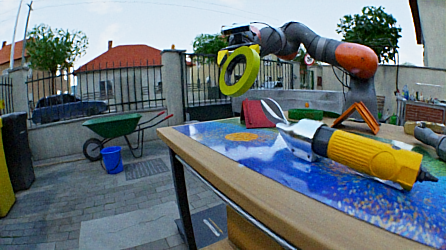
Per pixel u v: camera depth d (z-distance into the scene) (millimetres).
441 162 171
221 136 395
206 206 1360
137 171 1961
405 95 2794
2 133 920
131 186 1618
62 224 905
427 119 3048
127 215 1178
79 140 2499
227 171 229
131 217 1162
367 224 110
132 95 3025
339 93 1729
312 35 828
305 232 118
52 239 726
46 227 807
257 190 182
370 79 752
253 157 270
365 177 181
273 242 448
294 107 2280
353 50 675
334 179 187
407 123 352
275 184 192
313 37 824
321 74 6011
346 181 179
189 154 294
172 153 492
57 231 817
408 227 90
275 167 232
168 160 2315
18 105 1666
